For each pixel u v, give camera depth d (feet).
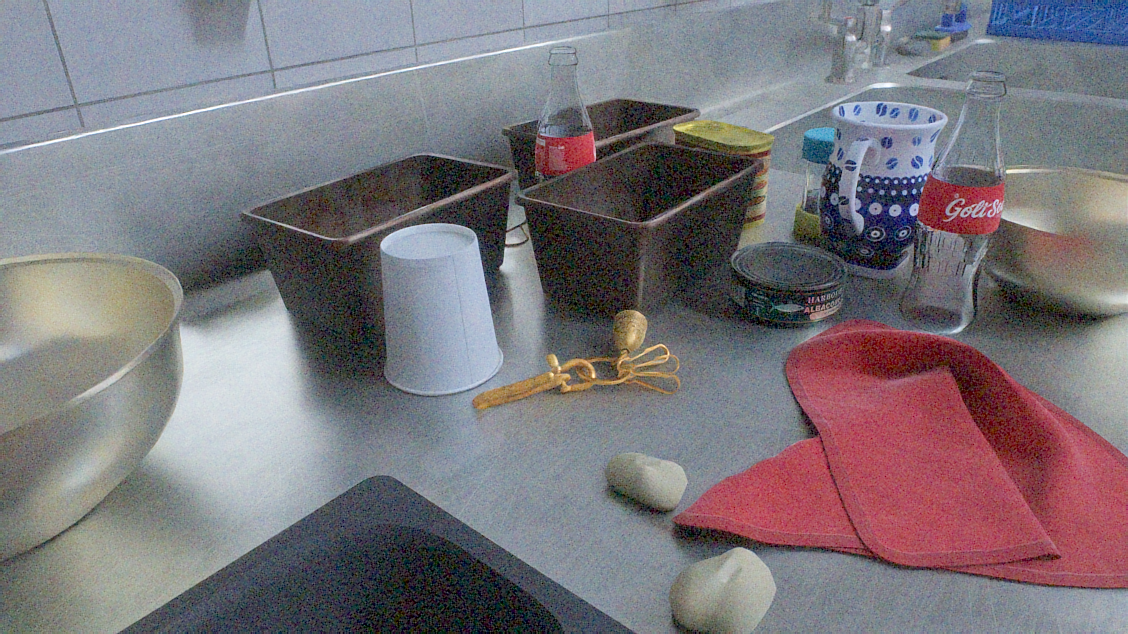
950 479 1.244
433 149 2.412
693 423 1.429
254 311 1.912
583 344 1.711
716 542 1.151
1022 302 1.832
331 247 1.576
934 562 1.085
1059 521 1.138
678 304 1.877
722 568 1.005
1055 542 1.113
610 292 1.768
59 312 1.499
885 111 1.999
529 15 2.669
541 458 1.348
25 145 1.552
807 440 1.322
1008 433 1.329
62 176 1.621
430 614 1.222
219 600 1.062
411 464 1.343
